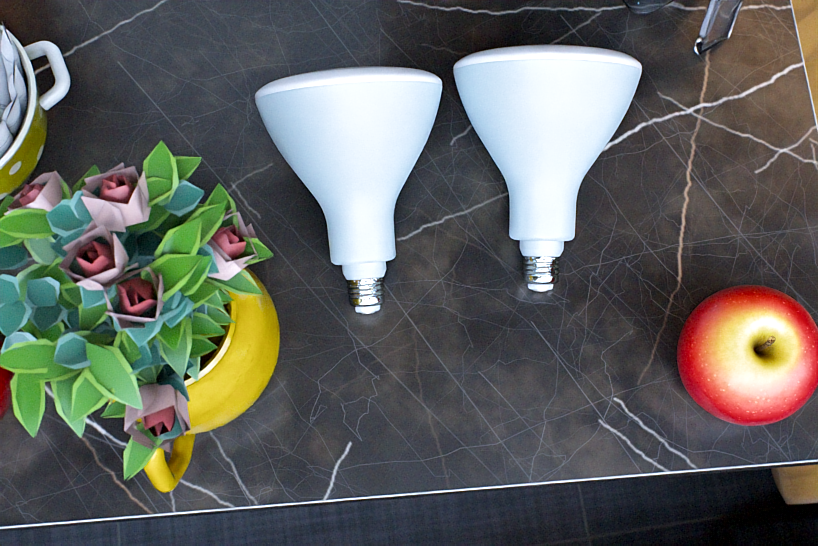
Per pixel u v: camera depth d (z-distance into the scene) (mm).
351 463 546
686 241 581
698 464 545
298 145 522
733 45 616
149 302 372
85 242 377
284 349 563
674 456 546
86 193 386
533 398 555
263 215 586
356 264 547
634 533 1249
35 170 586
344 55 615
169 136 600
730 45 616
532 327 567
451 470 544
